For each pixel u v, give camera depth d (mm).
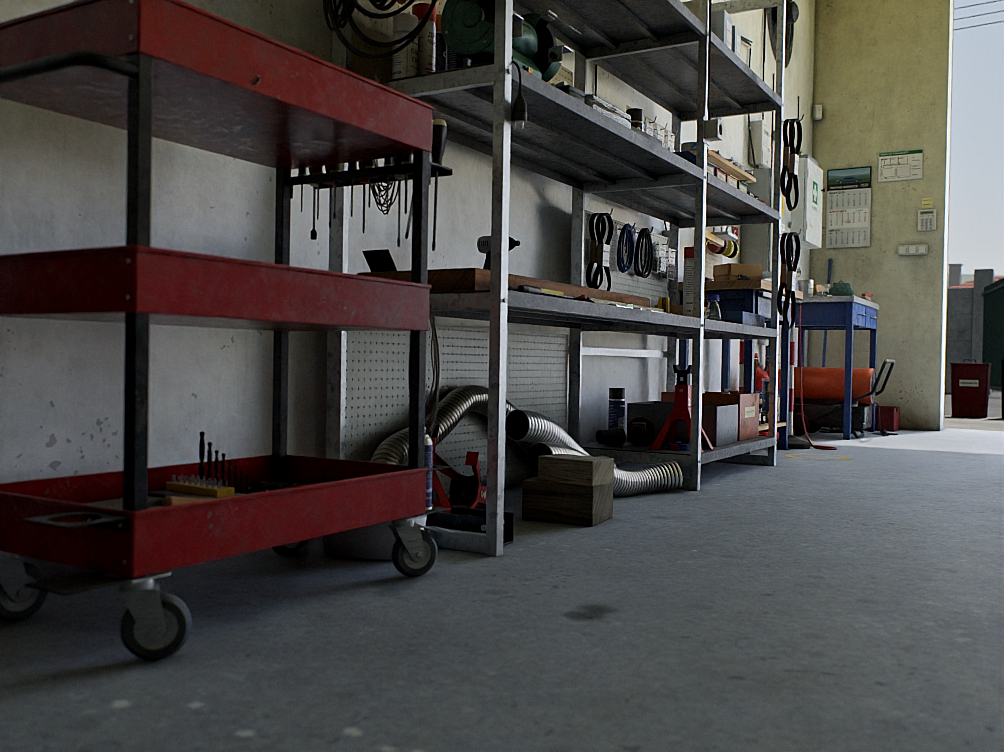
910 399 6905
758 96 4187
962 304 17442
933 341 6824
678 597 1826
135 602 1370
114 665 1368
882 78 6998
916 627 1644
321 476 2102
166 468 1895
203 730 1137
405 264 2834
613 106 4095
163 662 1386
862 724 1193
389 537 2105
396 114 1842
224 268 1475
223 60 1464
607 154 3067
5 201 1764
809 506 3043
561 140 2925
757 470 4061
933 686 1340
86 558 1393
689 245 4955
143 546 1356
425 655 1440
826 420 6051
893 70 6959
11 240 1776
